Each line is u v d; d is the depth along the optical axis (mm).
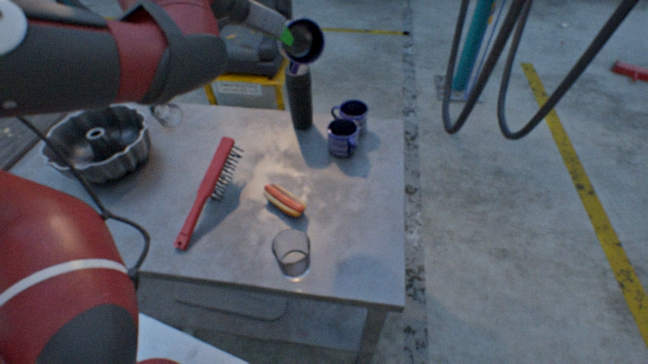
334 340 1110
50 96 232
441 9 3418
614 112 2269
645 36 2968
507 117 2252
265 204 835
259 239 768
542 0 3526
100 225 443
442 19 3264
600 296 1440
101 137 875
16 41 204
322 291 684
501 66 2678
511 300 1435
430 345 1322
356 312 1170
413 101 2387
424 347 1317
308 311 1175
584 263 1543
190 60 304
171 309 1187
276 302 1191
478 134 2144
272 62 1923
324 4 3551
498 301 1433
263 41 1877
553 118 2236
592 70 2618
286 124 1040
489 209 1753
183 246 744
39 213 390
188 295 1216
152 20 298
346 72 2658
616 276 1498
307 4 3558
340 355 1304
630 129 2151
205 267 724
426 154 2031
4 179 380
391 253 739
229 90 2075
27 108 229
